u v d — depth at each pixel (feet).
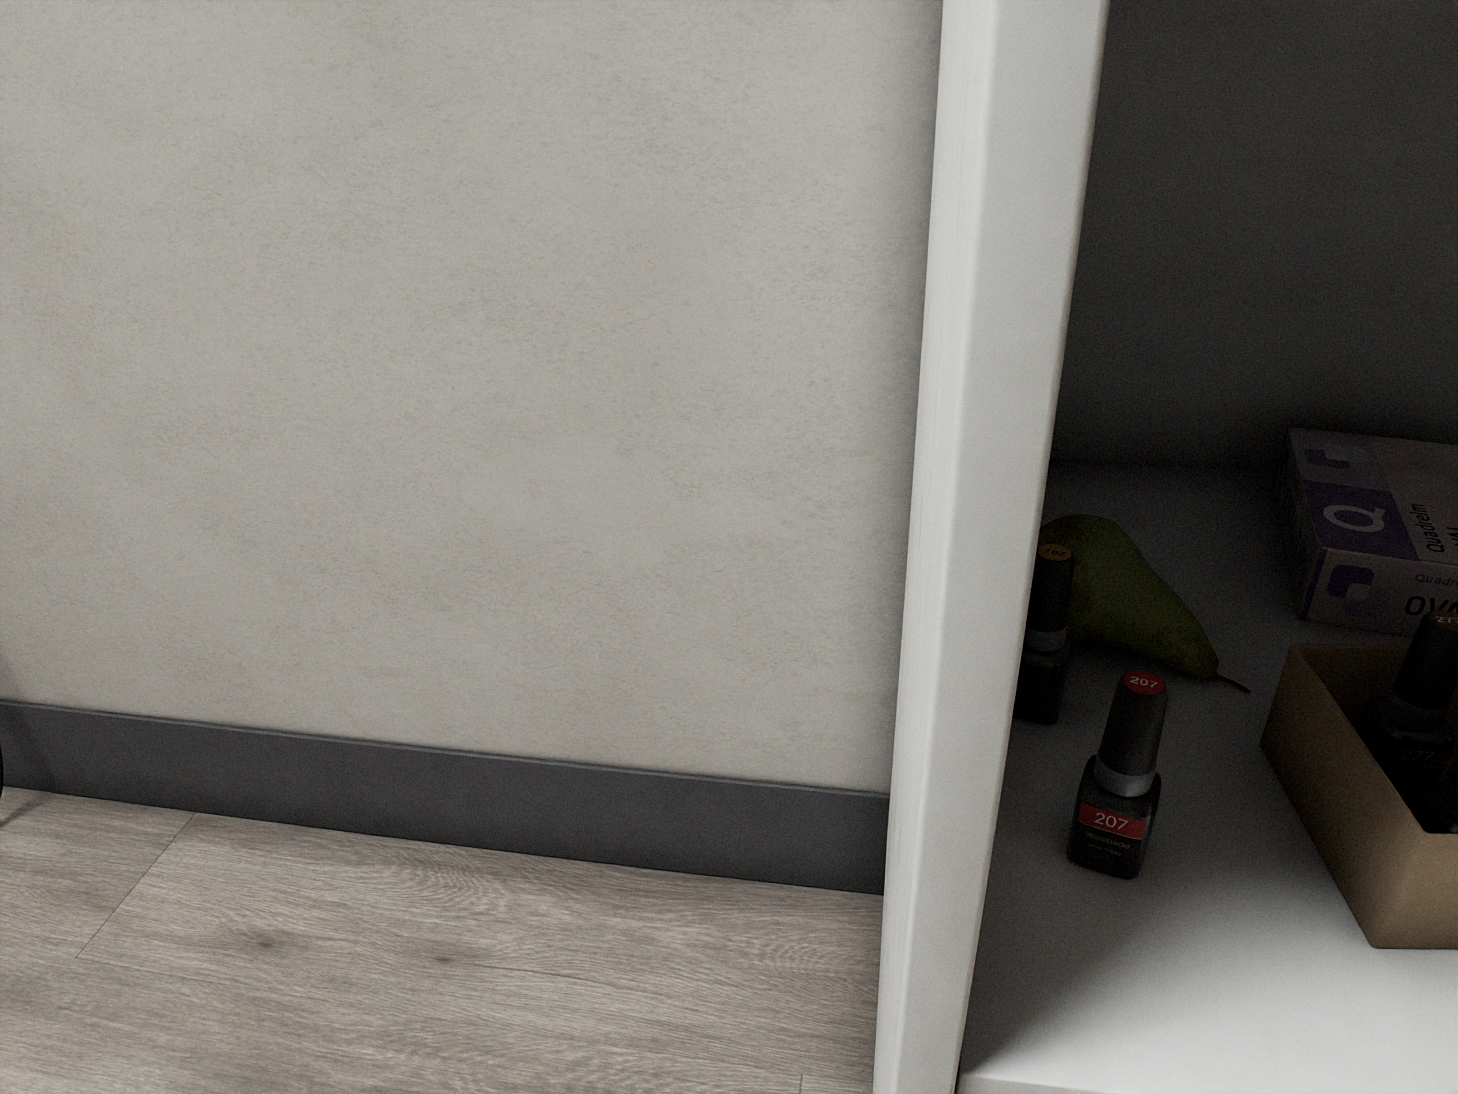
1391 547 1.491
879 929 2.751
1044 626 1.316
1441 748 1.147
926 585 0.933
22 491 2.683
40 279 2.342
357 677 2.805
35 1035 2.524
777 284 2.049
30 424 2.564
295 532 2.586
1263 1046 0.959
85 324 2.383
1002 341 0.584
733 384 2.175
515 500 2.420
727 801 2.767
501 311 2.183
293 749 2.972
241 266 2.235
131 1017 2.569
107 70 2.061
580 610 2.551
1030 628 1.328
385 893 2.910
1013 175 0.538
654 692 2.643
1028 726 1.375
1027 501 0.631
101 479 2.613
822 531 2.317
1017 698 1.370
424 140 2.025
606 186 2.009
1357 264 1.795
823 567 2.364
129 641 2.897
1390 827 1.017
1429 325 1.823
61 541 2.749
